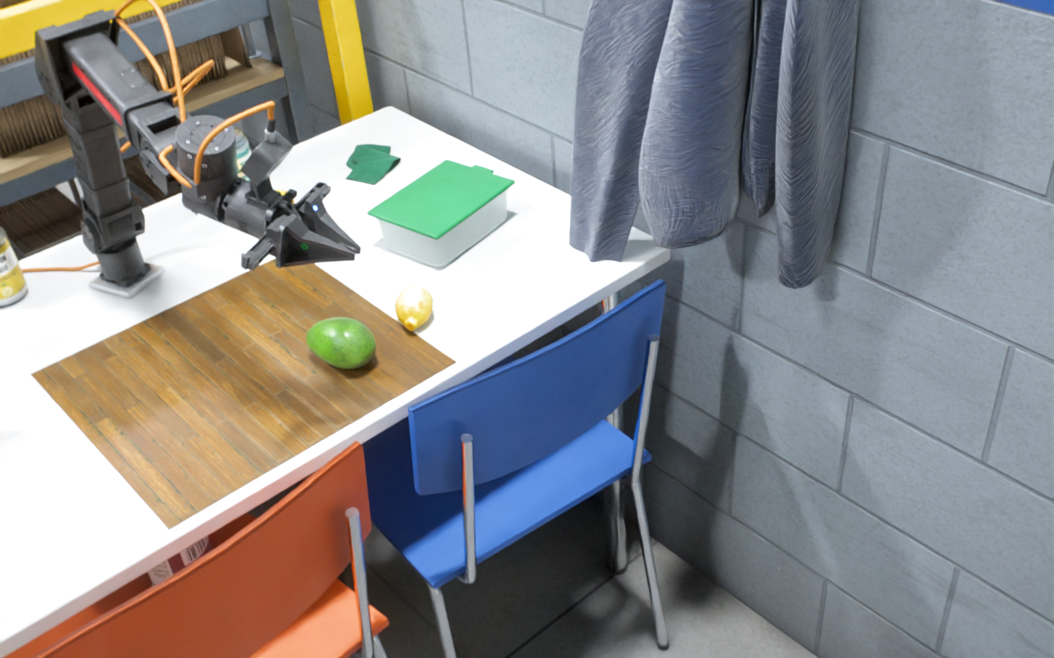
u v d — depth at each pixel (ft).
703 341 5.900
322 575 4.371
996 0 3.830
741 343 5.674
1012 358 4.459
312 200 4.105
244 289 5.479
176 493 4.379
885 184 4.539
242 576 3.931
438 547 5.318
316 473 4.074
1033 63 3.833
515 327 5.108
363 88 7.055
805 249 4.666
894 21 4.166
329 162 6.471
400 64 6.912
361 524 4.495
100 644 3.631
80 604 4.030
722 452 6.225
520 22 5.836
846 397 5.277
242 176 6.016
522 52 5.939
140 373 4.999
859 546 5.703
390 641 6.704
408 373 4.883
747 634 6.589
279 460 4.493
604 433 5.883
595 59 4.927
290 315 5.282
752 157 4.585
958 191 4.293
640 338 5.018
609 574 7.009
